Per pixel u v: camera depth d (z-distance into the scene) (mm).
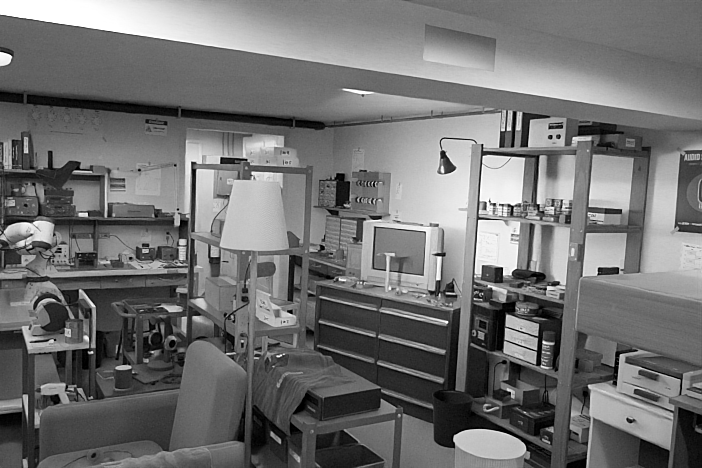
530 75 2224
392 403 4418
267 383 2495
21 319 3586
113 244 5527
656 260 3419
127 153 5505
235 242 2020
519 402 3908
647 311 179
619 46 2396
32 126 5113
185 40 1612
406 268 4609
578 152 3243
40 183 5160
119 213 5239
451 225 4897
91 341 2876
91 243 5435
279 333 2977
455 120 4849
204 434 2473
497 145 4459
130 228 5586
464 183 4764
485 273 3883
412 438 3948
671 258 3345
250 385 2157
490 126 4519
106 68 3562
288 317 3041
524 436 3603
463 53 2064
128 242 5590
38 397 2911
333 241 6225
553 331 3591
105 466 2162
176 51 1748
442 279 4996
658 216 3408
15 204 4843
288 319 3042
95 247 5311
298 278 6479
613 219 3507
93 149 5363
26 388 3119
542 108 2626
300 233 6435
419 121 5243
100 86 4393
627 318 184
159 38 1584
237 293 2829
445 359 4104
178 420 2757
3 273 4520
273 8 1721
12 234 3769
